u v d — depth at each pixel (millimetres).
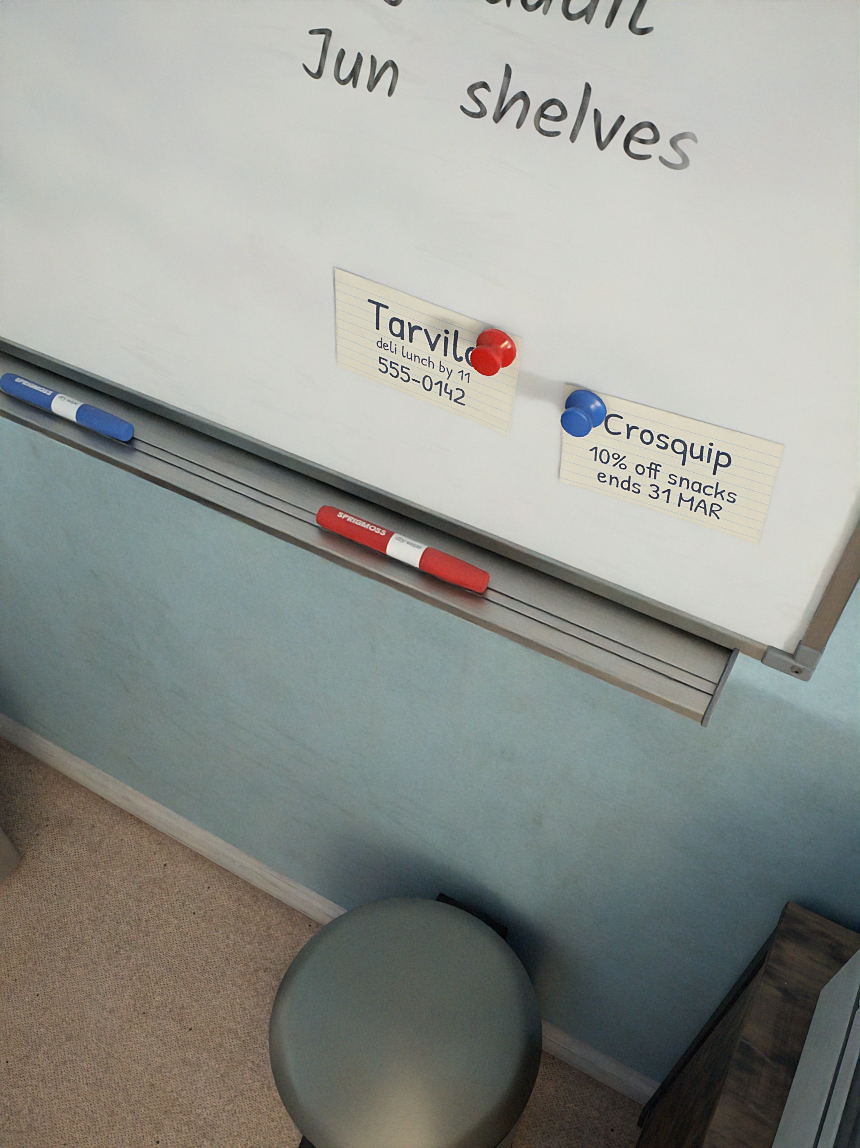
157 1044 1439
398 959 1077
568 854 1008
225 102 564
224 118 572
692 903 949
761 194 447
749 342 501
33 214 720
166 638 1145
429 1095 990
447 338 601
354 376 666
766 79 413
